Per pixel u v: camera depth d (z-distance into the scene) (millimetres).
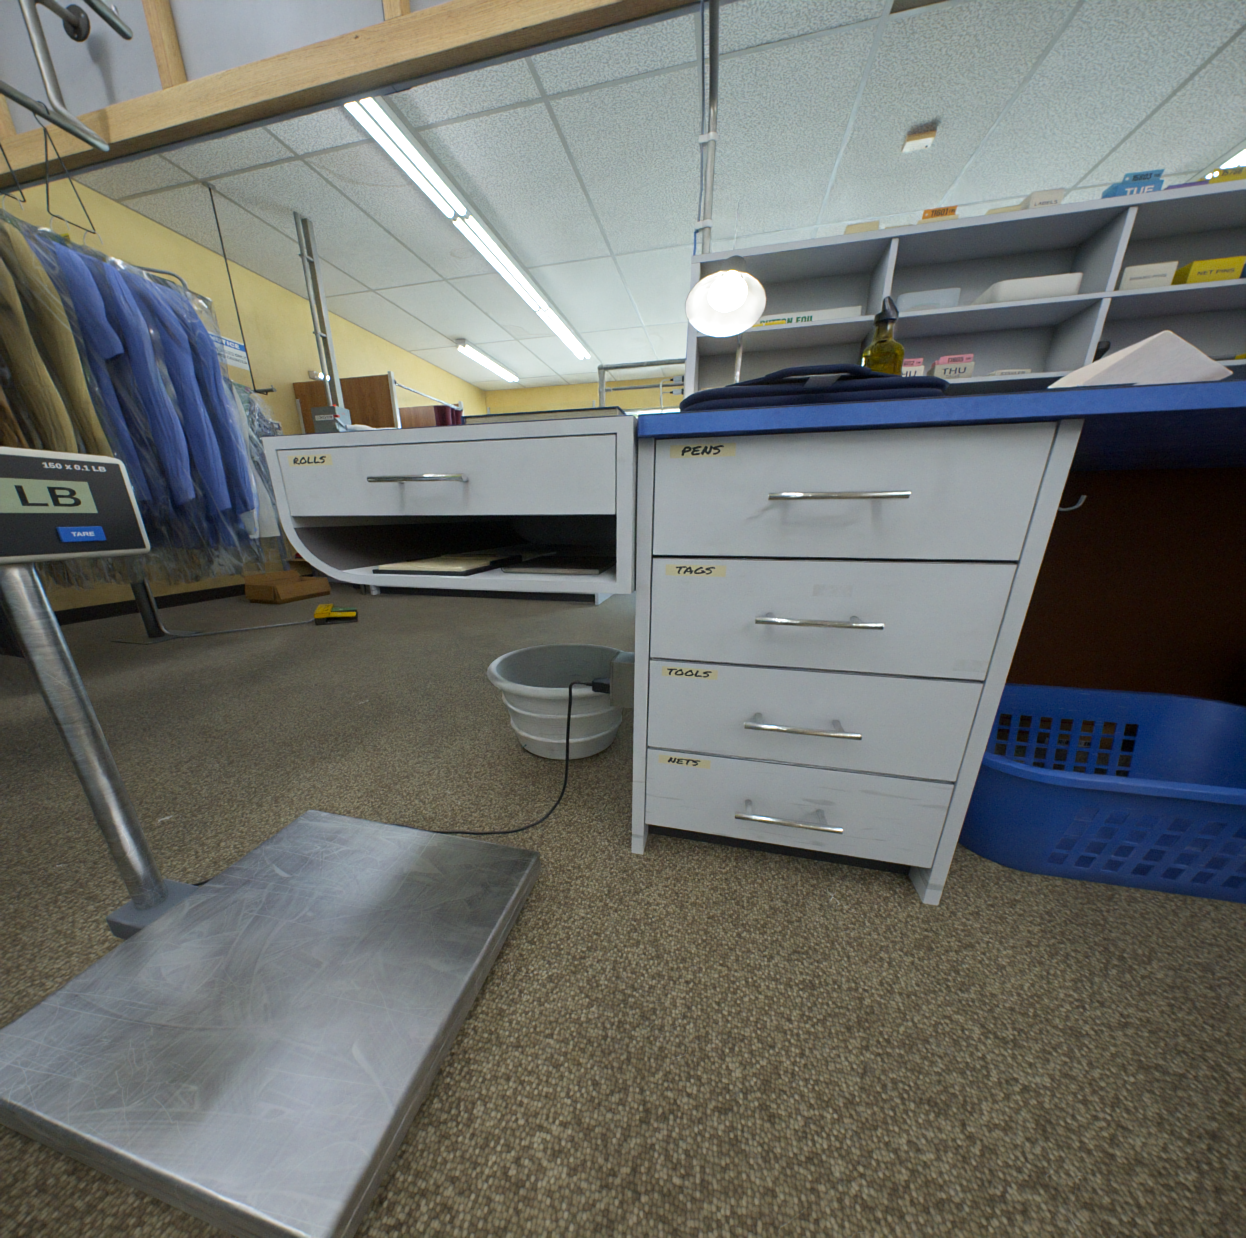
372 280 3333
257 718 1283
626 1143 412
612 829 823
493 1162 400
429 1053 429
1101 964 572
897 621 554
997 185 2400
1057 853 755
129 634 2212
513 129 2035
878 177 2338
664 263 3128
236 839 803
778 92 1863
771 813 678
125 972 505
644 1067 468
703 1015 517
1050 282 869
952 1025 505
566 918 642
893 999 533
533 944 603
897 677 575
